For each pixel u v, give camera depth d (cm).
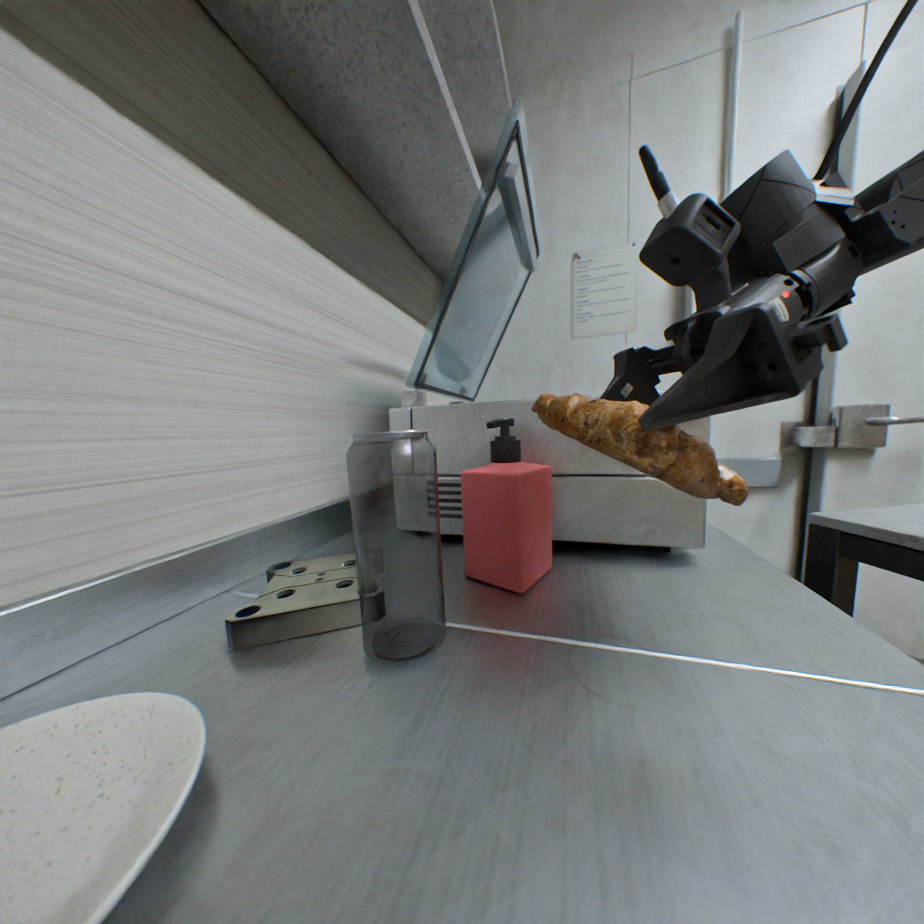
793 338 17.4
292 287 46.2
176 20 32.6
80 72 26.1
